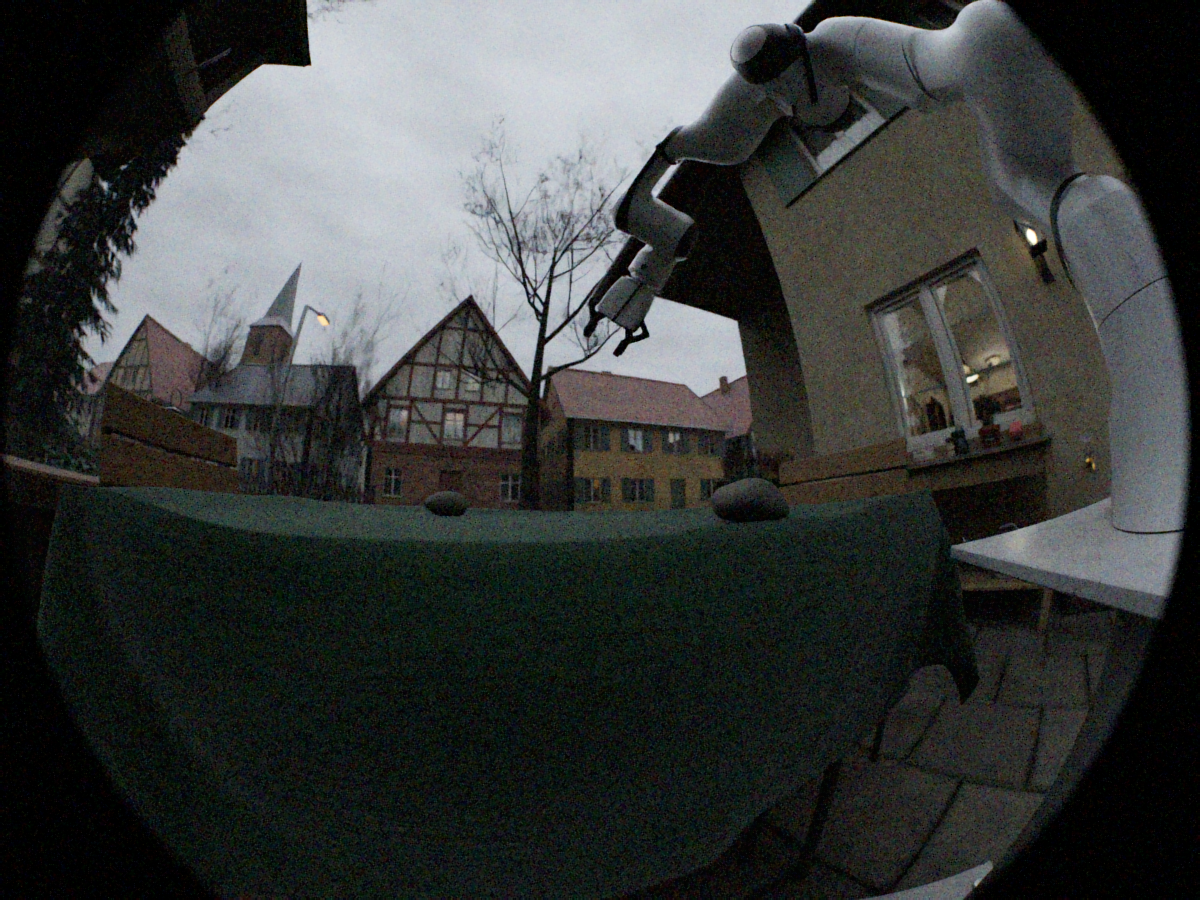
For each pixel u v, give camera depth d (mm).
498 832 68
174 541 52
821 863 167
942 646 219
